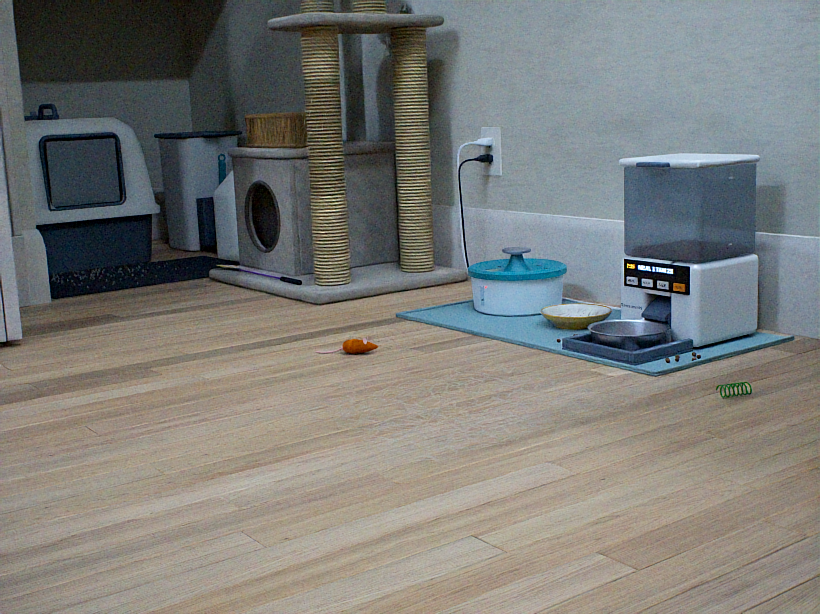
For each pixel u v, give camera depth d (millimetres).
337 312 2370
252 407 1646
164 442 1490
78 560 1107
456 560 1071
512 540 1112
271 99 3421
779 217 1983
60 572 1080
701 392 1627
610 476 1287
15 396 1769
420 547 1105
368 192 2793
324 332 2167
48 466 1408
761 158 1996
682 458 1340
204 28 3724
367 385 1747
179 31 3839
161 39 3803
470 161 2673
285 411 1617
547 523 1152
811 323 1944
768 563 1034
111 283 2866
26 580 1065
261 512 1218
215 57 3688
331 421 1556
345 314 2347
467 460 1364
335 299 2477
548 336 2028
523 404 1602
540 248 2492
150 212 3225
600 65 2283
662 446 1388
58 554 1124
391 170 2827
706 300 1862
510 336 2041
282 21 2435
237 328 2242
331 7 2847
